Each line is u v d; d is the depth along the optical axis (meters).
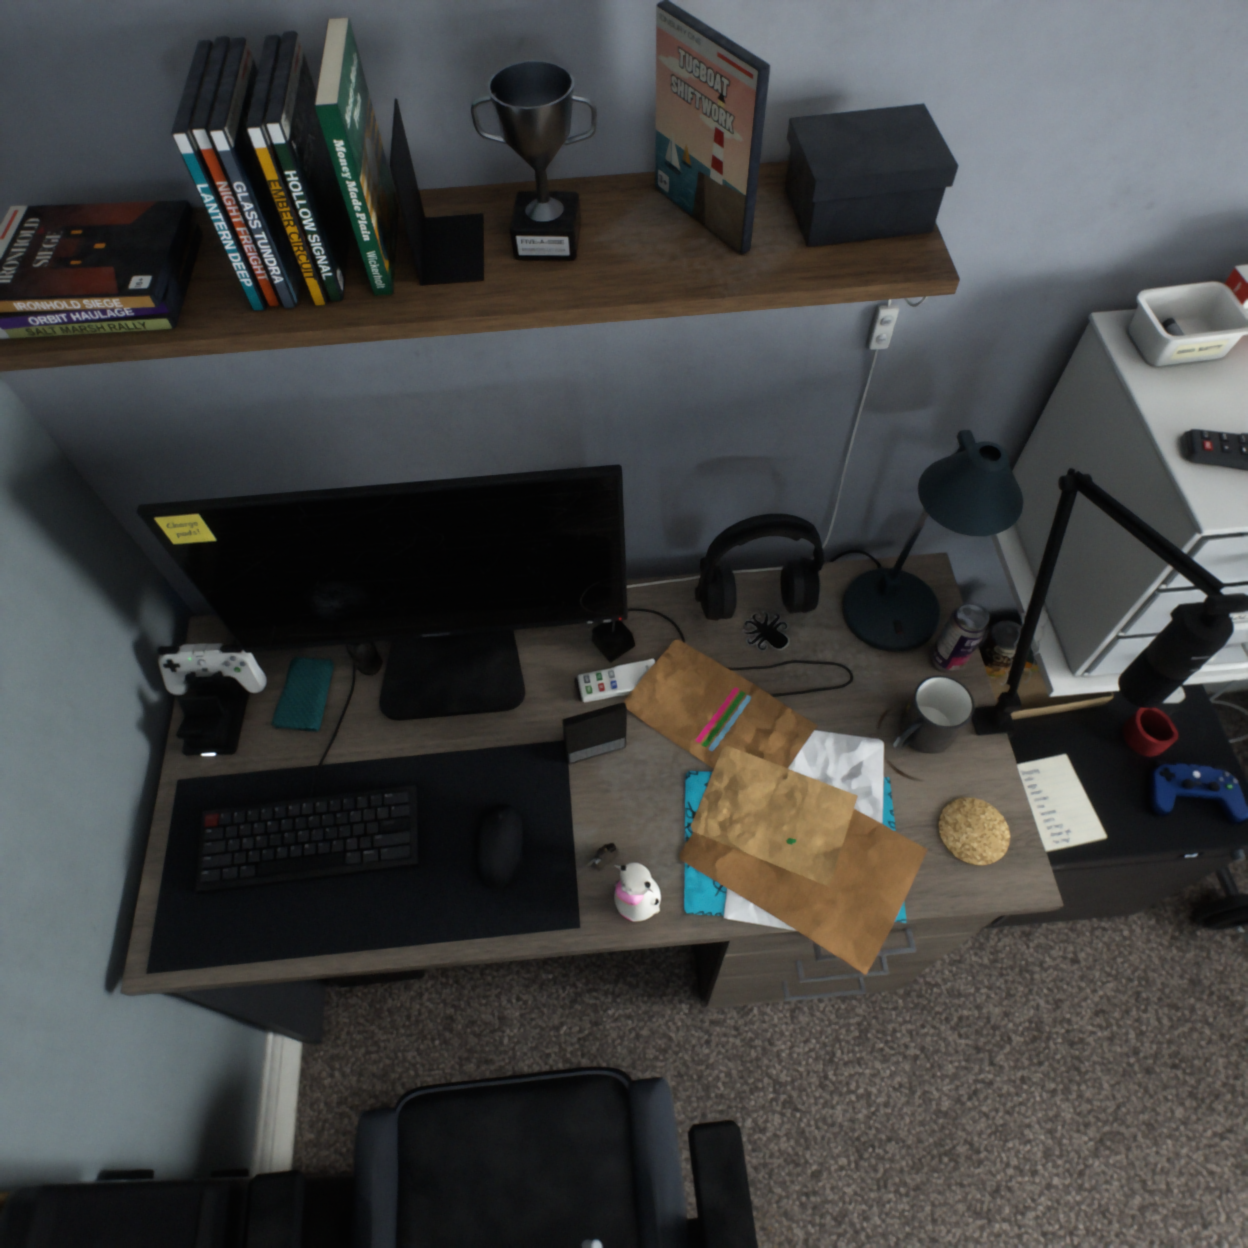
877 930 1.198
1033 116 0.922
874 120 0.851
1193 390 1.048
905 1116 1.734
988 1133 1.716
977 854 1.242
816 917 1.206
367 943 1.207
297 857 1.250
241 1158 1.559
